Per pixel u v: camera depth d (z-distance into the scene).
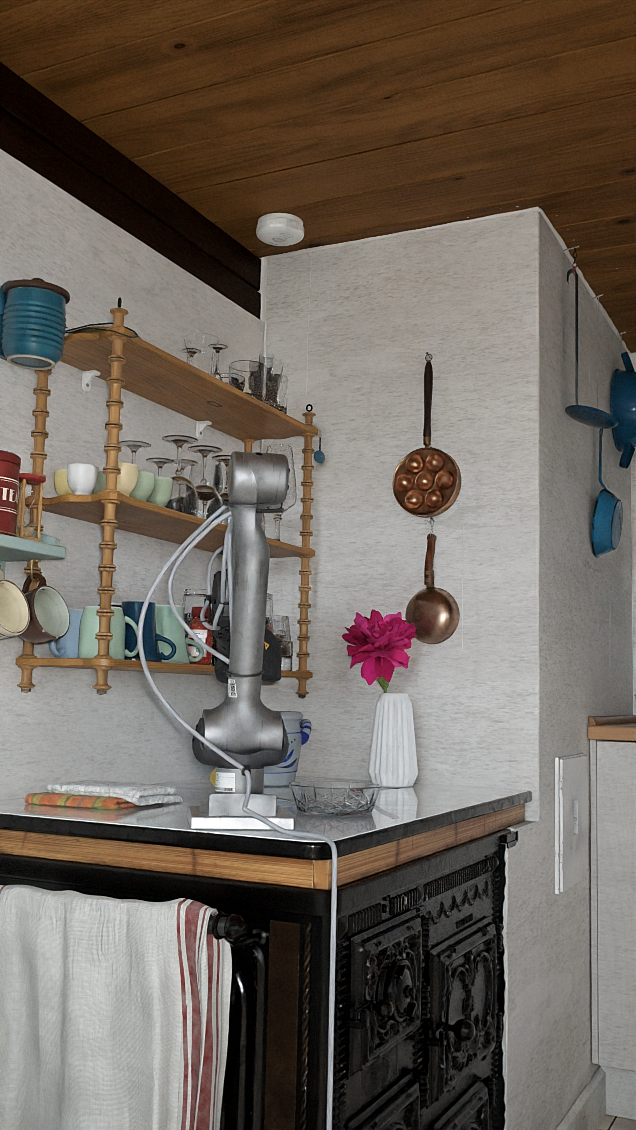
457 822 1.715
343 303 2.439
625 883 2.453
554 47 1.701
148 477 1.789
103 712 1.939
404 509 2.284
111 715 1.960
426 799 1.868
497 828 1.931
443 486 2.267
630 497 3.127
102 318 1.969
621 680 2.919
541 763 2.143
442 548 2.267
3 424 1.728
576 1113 2.257
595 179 2.129
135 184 2.100
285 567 2.429
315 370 2.452
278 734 1.444
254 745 1.439
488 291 2.285
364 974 1.338
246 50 1.729
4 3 1.625
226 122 1.949
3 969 1.367
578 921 2.389
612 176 2.115
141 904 1.293
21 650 1.750
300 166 2.107
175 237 2.216
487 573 2.216
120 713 1.984
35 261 1.809
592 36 1.671
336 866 1.270
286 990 1.312
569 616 2.392
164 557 2.124
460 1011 1.662
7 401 1.738
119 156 2.055
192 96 1.866
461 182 2.155
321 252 2.481
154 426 2.107
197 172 2.139
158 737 2.090
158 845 1.418
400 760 2.103
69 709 1.854
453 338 2.309
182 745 2.163
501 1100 1.861
